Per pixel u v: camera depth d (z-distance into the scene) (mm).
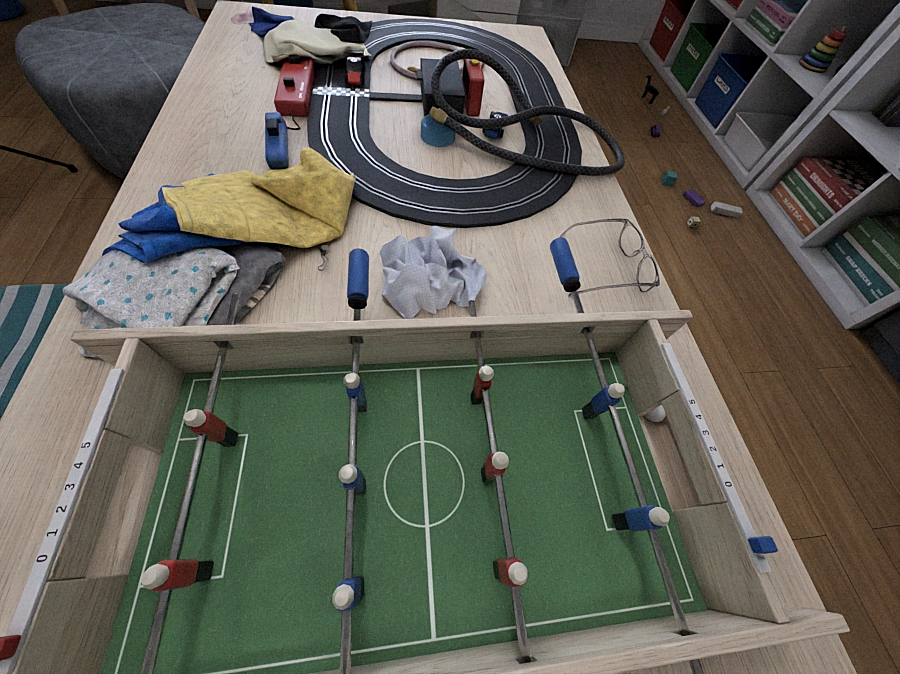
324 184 553
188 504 303
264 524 355
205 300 455
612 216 682
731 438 483
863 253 1356
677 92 2099
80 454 292
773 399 1165
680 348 547
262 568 337
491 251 607
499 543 367
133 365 342
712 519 346
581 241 640
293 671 305
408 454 401
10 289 1078
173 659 301
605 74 2166
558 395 455
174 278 443
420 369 454
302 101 715
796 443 1096
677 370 389
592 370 478
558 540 374
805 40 1534
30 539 355
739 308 1344
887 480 1067
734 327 1297
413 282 509
